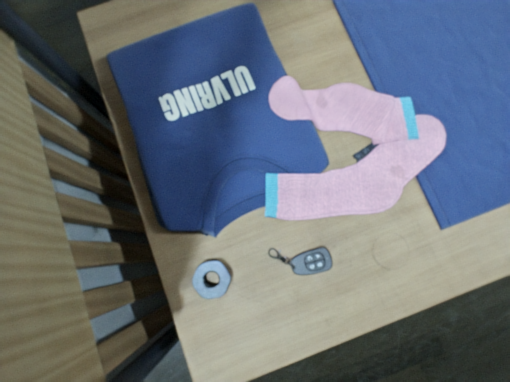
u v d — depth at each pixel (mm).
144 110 535
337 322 510
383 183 543
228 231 536
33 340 337
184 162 522
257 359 502
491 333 1218
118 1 612
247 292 519
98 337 491
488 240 530
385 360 1205
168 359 1212
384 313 512
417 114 563
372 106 559
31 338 336
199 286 496
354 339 1219
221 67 550
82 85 673
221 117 537
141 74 548
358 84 579
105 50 594
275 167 522
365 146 556
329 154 557
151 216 541
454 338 1216
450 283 519
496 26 591
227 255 529
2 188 374
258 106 536
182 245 533
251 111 534
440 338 1216
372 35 590
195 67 557
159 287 761
